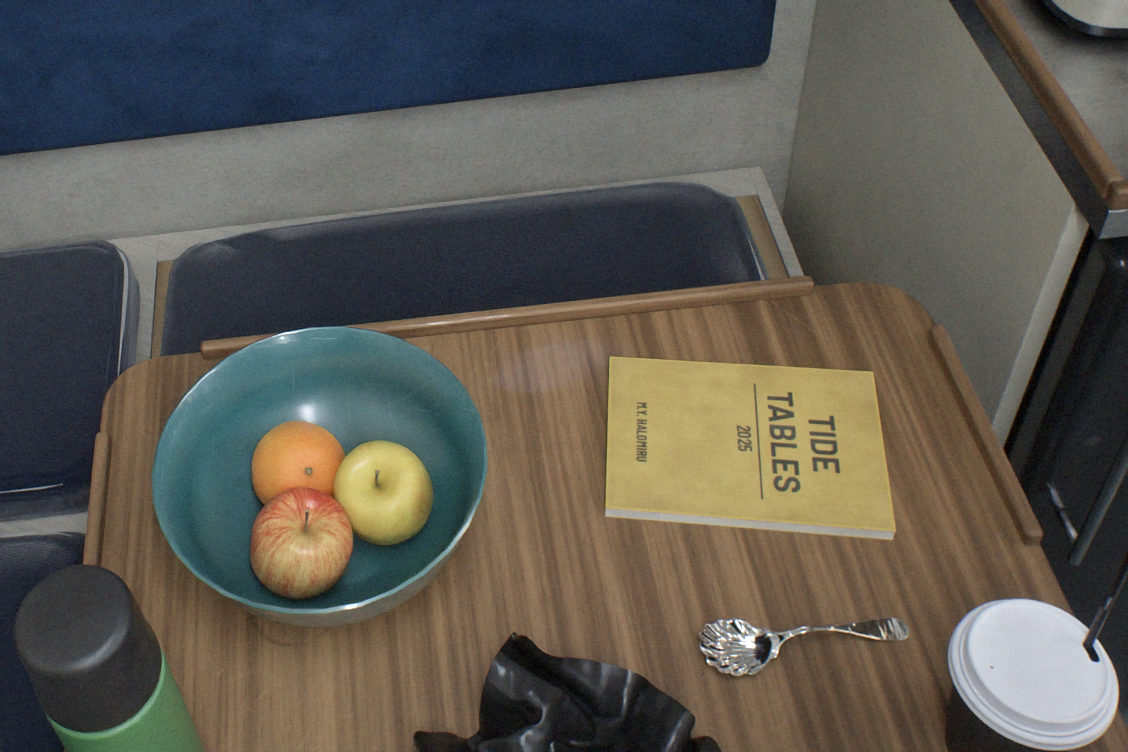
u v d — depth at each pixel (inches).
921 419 42.47
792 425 42.33
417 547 40.42
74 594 29.96
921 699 36.30
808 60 65.04
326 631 39.82
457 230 65.38
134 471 44.74
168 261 70.10
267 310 63.23
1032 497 49.19
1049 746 31.05
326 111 63.83
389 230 65.96
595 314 46.77
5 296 65.96
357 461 39.78
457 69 62.37
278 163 68.98
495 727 36.11
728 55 62.37
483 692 35.85
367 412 43.50
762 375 43.81
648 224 64.12
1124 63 43.19
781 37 64.53
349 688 38.49
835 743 35.76
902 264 55.73
